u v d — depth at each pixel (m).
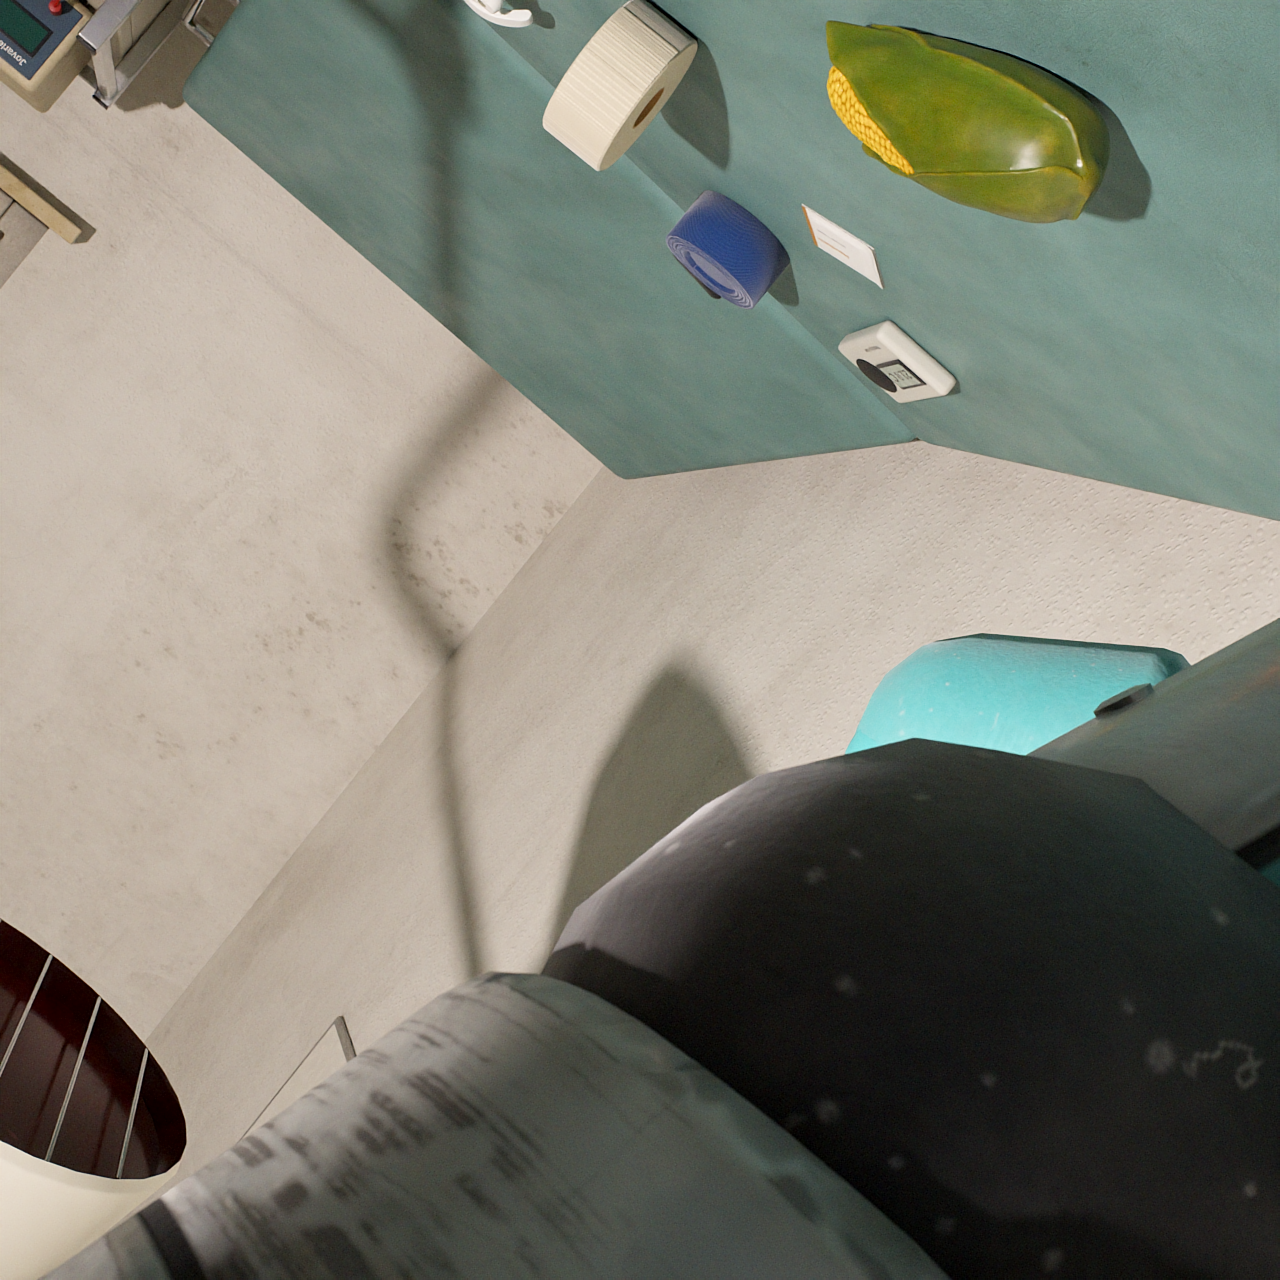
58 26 1.421
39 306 1.807
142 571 1.905
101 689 1.919
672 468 1.678
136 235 1.823
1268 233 0.639
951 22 0.670
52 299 1.810
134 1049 0.714
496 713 1.797
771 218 1.067
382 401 1.949
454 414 1.980
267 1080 1.648
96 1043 0.713
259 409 1.907
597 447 1.752
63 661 1.899
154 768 1.959
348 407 1.938
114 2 1.265
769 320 1.277
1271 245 0.645
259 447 1.916
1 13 1.404
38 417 1.832
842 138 0.863
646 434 1.638
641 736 1.482
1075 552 1.136
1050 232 0.784
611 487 1.976
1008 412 1.074
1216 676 0.051
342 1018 1.596
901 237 0.931
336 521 1.963
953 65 0.648
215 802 1.991
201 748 1.971
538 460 2.024
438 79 1.243
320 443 1.937
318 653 1.991
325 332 1.911
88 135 1.784
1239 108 0.576
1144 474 0.992
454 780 1.768
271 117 1.487
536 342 1.594
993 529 1.239
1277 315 0.693
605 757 1.513
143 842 1.973
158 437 1.878
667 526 1.756
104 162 1.795
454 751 1.824
